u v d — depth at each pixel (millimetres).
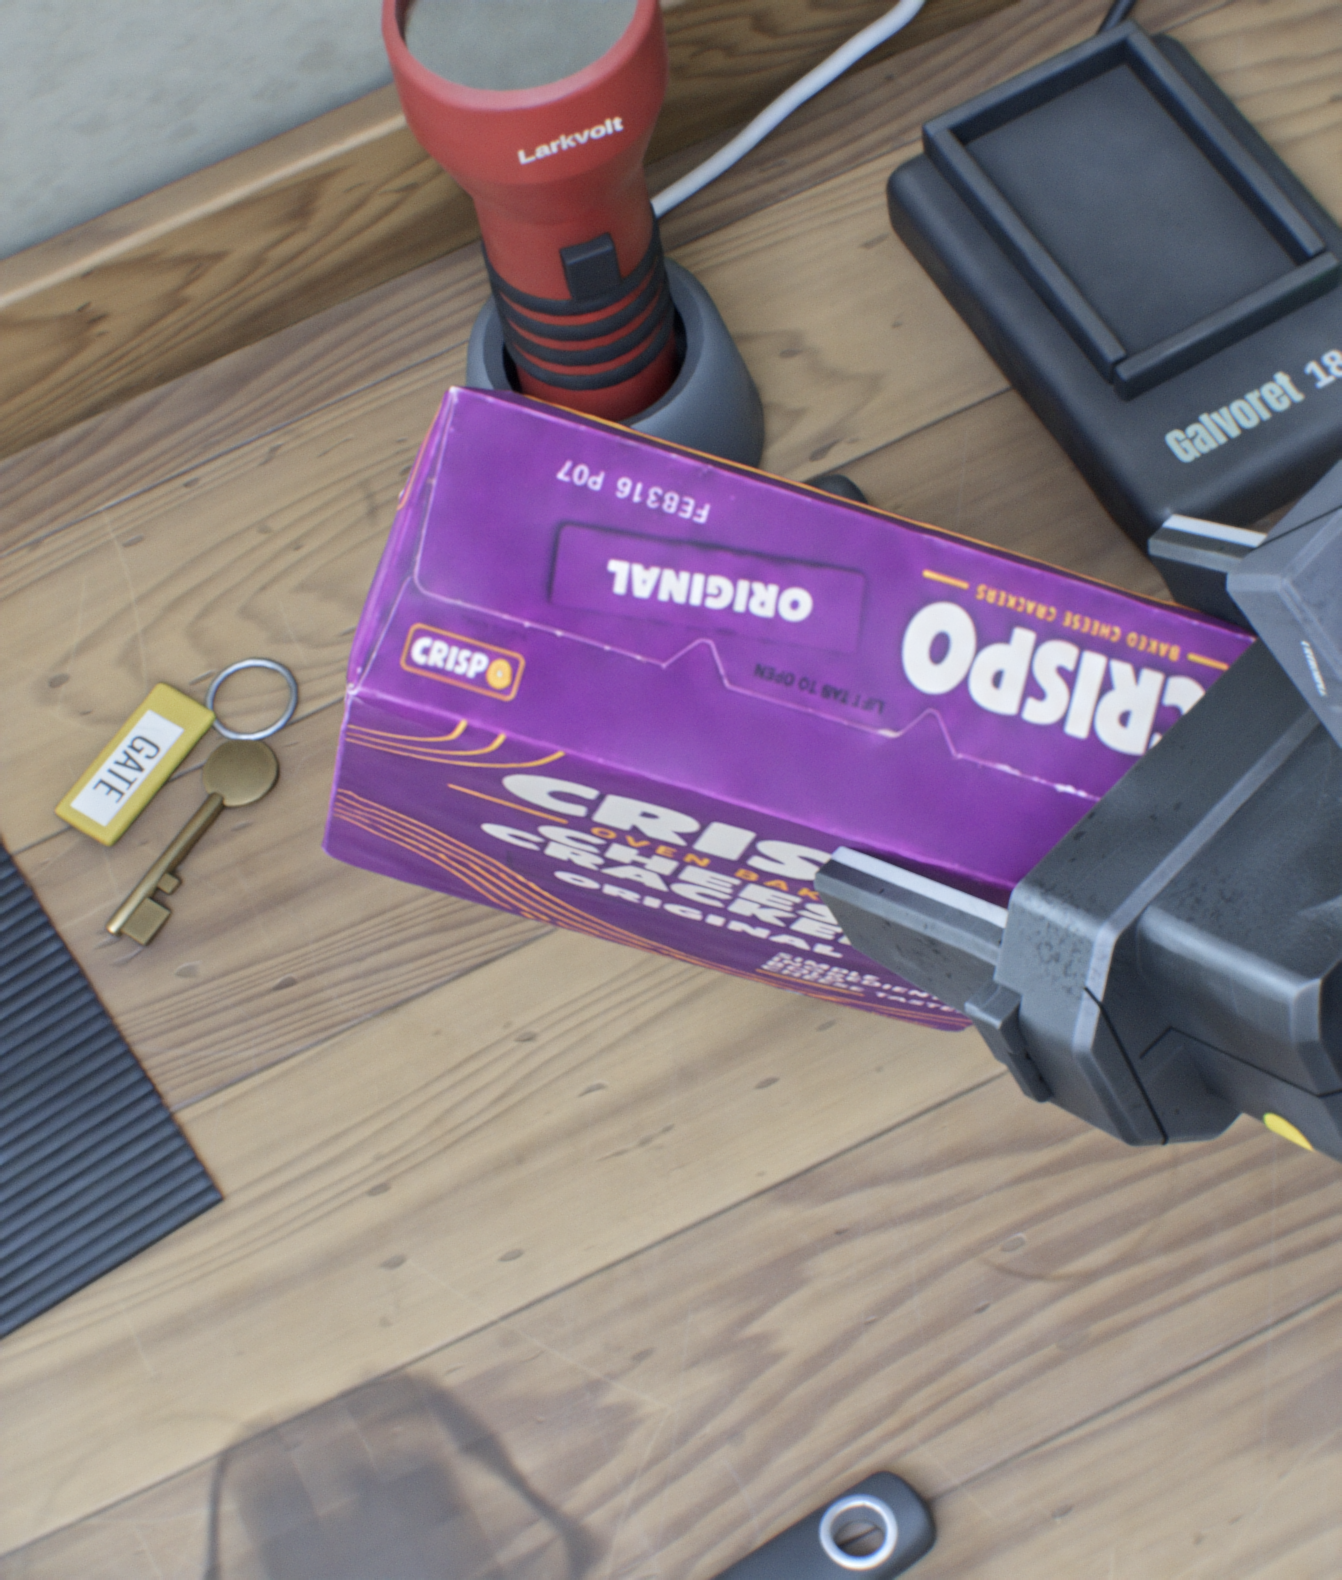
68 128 947
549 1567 858
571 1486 867
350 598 991
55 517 1015
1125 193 990
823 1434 866
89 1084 927
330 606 990
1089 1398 863
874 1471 860
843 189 1038
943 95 1050
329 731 972
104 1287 904
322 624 988
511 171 832
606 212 874
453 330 1029
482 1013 928
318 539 1001
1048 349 969
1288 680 578
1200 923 550
